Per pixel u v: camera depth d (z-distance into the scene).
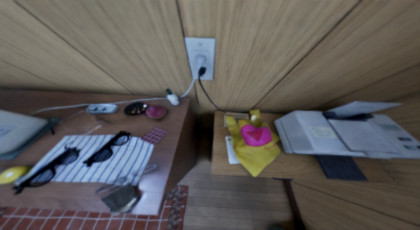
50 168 0.245
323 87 0.331
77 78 0.351
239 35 0.199
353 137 0.301
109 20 0.186
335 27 0.179
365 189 0.420
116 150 0.278
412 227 0.319
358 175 0.331
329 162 0.354
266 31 0.190
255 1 0.154
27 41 0.233
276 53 0.230
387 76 0.275
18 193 0.204
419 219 0.310
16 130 0.264
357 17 0.165
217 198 0.783
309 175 0.355
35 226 0.675
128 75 0.324
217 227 0.691
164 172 0.250
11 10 0.180
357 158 0.392
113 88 0.399
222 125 0.471
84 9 0.173
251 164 0.359
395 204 0.351
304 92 0.361
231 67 0.273
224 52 0.234
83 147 0.282
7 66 0.313
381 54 0.220
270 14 0.167
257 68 0.272
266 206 0.761
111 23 0.191
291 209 0.751
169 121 0.339
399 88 0.317
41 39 0.227
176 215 0.718
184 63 0.269
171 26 0.190
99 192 0.224
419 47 0.203
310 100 0.409
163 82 0.348
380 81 0.294
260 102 0.445
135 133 0.311
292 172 0.359
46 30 0.208
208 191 0.808
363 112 0.335
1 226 0.673
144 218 0.707
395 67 0.248
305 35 0.193
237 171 0.358
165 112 0.342
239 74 0.296
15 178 0.227
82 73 0.326
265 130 0.345
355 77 0.284
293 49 0.219
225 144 0.416
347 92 0.349
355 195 0.446
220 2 0.157
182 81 0.338
